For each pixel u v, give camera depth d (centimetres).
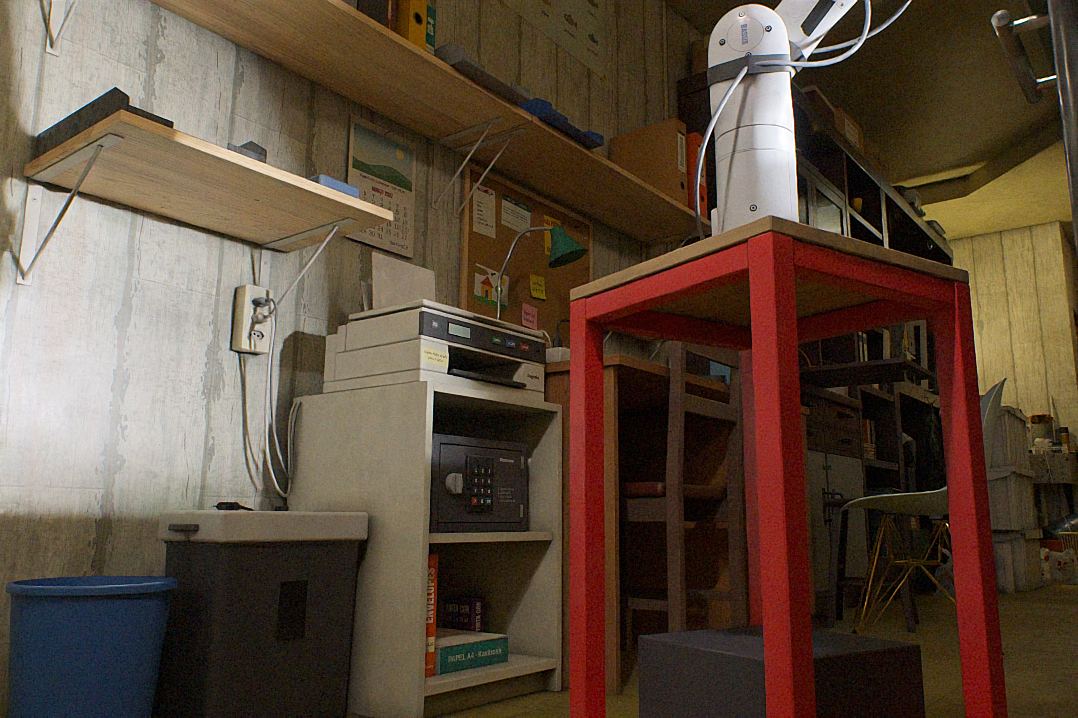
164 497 168.6
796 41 104.9
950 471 90.0
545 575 194.5
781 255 76.8
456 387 173.0
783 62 97.4
